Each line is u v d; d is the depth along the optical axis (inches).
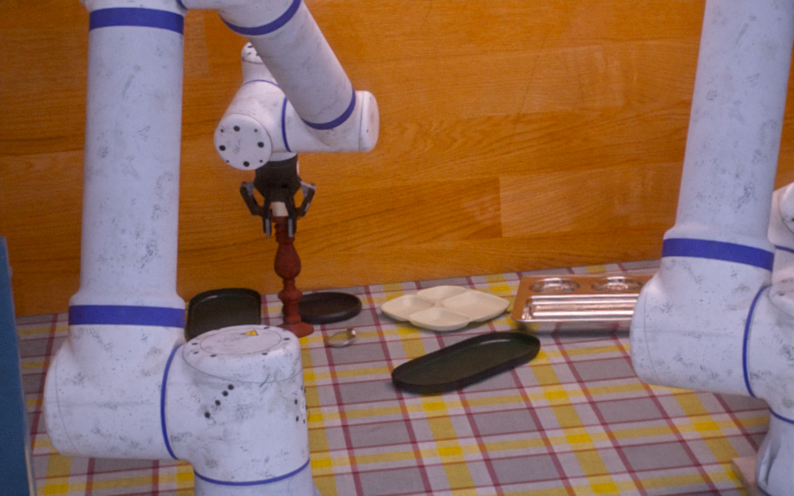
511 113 153.79
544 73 153.21
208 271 154.78
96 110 109.81
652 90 154.41
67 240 153.02
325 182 153.80
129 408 107.03
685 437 122.55
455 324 143.49
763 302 110.76
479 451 122.48
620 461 119.60
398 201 154.78
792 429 110.35
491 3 151.35
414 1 150.73
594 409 127.98
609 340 140.43
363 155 153.53
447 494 116.53
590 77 153.65
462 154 154.28
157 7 109.97
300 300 152.44
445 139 153.83
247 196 140.94
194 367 106.03
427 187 154.71
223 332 109.47
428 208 155.16
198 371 105.83
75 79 149.79
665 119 155.13
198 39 149.89
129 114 109.10
